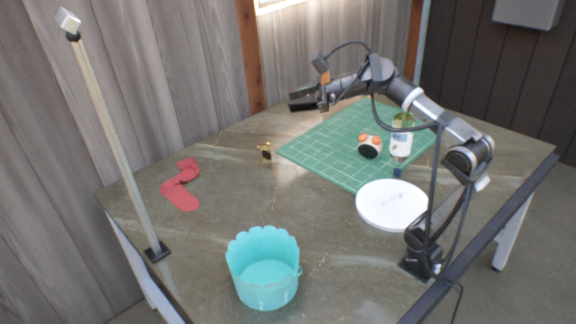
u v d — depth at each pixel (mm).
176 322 1508
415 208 1212
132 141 1503
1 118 1180
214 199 1343
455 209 804
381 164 1433
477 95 2723
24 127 1232
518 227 1674
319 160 1481
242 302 1003
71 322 1649
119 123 1438
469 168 754
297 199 1312
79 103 1315
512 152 1441
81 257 1557
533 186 1286
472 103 2777
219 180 1428
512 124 2622
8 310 1440
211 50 1574
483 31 2503
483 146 773
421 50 2866
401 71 2968
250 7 1615
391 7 2564
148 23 1362
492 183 1308
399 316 940
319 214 1246
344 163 1454
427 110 803
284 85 2196
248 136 1663
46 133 1283
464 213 752
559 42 2208
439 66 2849
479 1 2442
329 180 1379
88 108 1342
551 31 2215
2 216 1294
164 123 1565
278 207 1287
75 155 1377
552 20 2079
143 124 1505
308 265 1085
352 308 967
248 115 1850
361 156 1483
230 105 1753
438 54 2814
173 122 1591
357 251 1113
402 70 2971
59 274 1521
